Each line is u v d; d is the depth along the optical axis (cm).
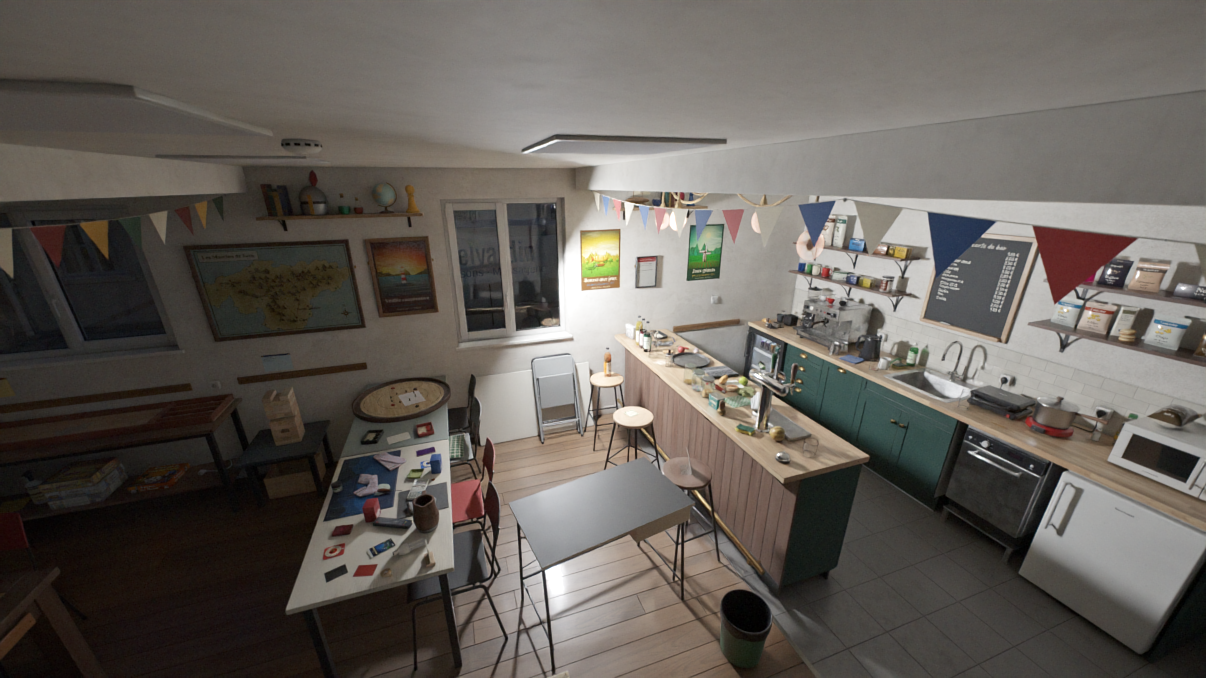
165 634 256.8
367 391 384.3
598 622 262.2
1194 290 236.1
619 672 235.3
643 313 473.2
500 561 305.1
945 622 260.8
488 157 235.7
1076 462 257.3
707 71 57.8
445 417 345.9
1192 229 243.4
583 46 46.9
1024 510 284.0
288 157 214.5
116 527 338.2
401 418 340.0
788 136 139.2
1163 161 76.6
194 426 327.5
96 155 184.7
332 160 254.0
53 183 162.3
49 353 331.7
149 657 244.3
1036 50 49.4
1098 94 74.8
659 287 469.0
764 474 274.4
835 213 462.8
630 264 449.1
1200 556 213.8
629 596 279.5
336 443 412.3
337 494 260.1
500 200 399.6
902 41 46.0
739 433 282.0
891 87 68.2
